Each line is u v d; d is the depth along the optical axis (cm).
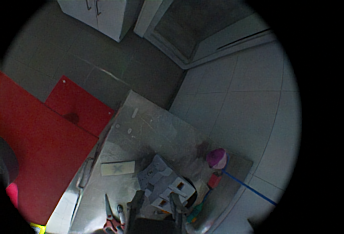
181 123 24.2
